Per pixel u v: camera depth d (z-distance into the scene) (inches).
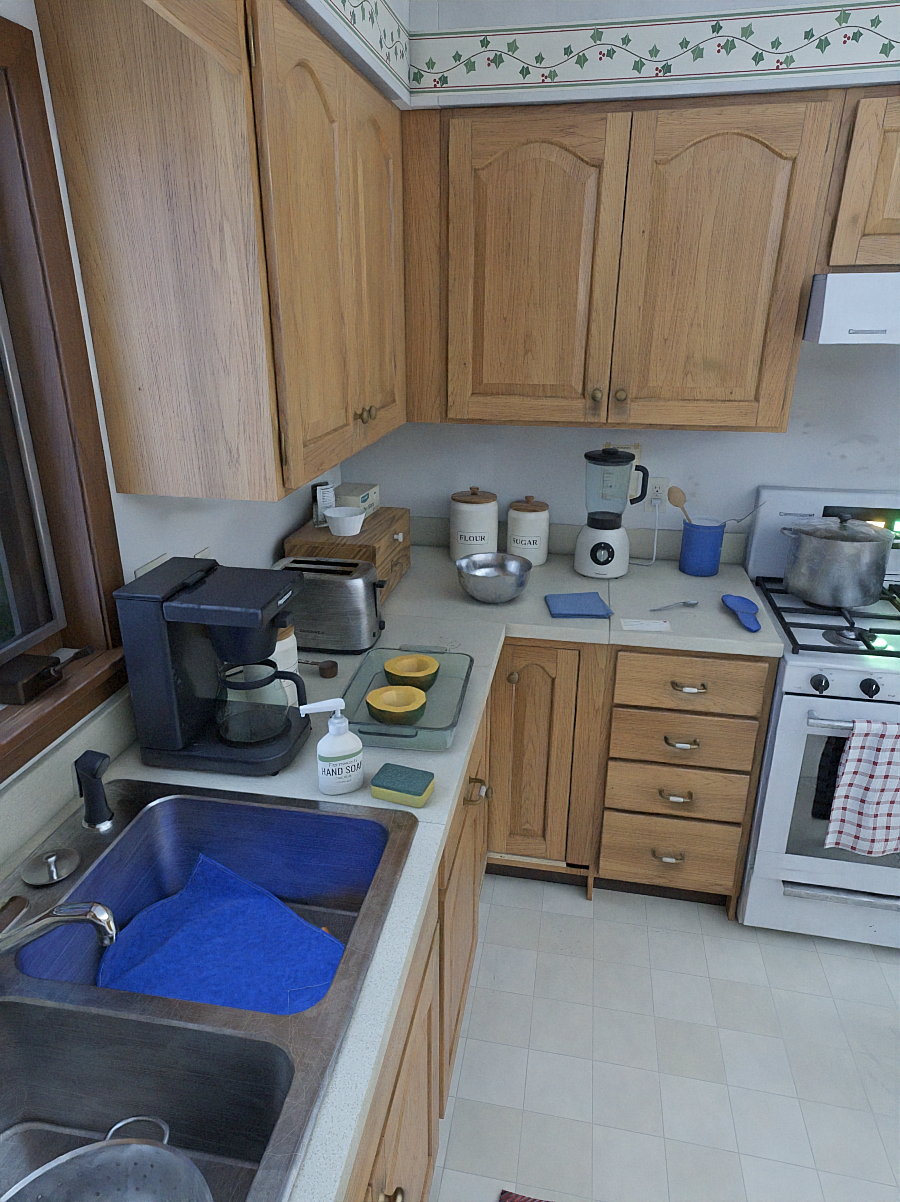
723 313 78.10
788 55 69.83
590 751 85.43
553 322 81.24
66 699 49.34
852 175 72.29
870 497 90.20
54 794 50.15
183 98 45.71
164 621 51.15
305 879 52.31
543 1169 65.18
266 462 52.60
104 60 45.81
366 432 70.32
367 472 104.02
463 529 96.31
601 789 86.85
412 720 58.66
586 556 92.51
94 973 46.16
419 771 52.81
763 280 76.57
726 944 87.37
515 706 85.67
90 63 46.00
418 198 80.19
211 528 69.83
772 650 76.22
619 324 80.09
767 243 75.40
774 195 73.96
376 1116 38.54
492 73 74.25
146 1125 38.26
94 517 52.71
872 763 74.25
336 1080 33.57
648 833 86.76
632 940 87.70
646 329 80.04
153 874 51.93
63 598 54.83
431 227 80.91
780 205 74.31
